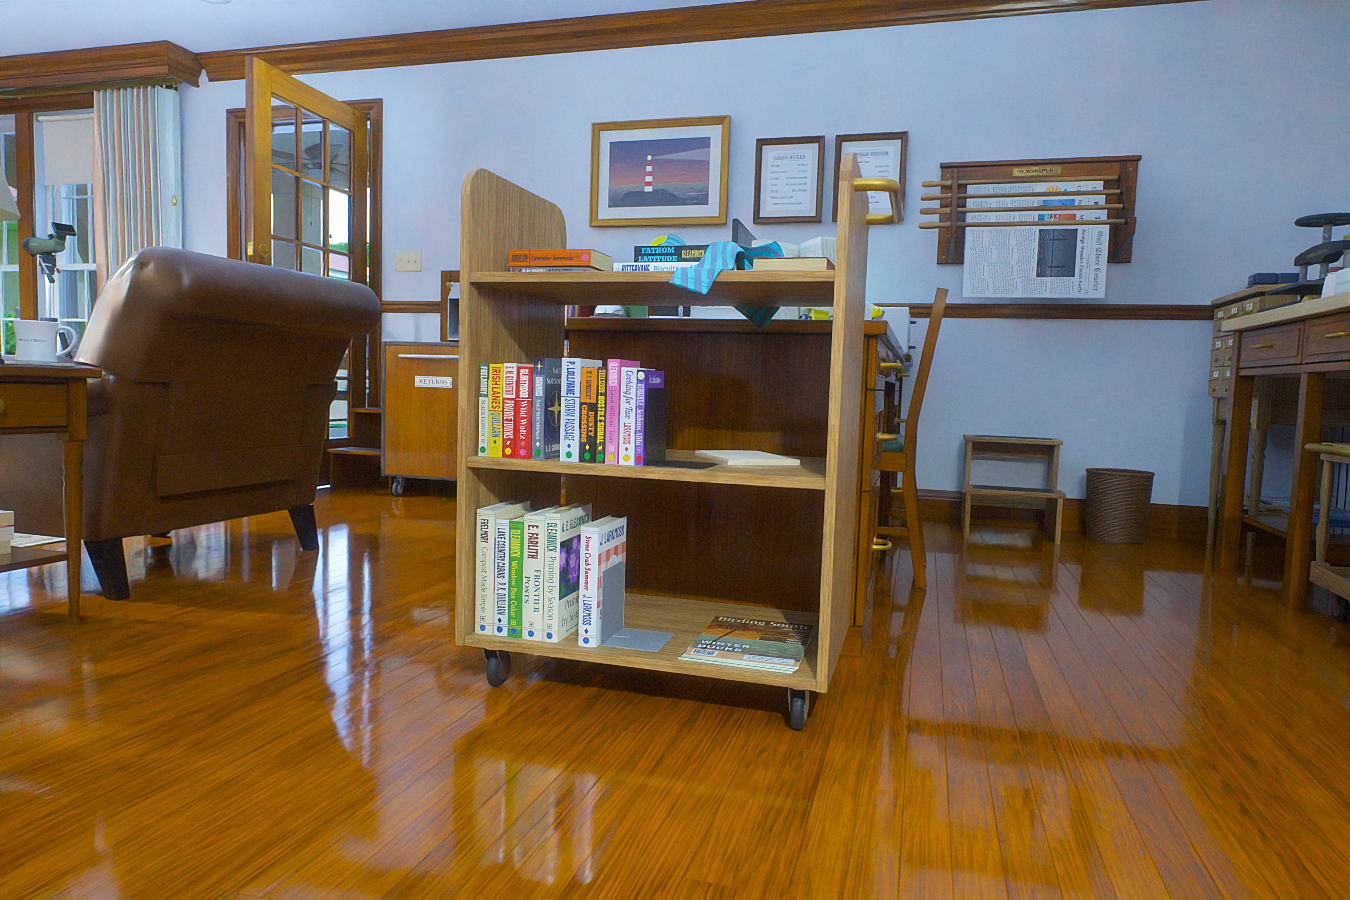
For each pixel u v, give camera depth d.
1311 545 2.529
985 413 3.940
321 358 2.751
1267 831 1.211
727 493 1.998
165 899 0.974
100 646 1.844
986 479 3.958
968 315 3.926
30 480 2.235
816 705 1.636
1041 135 3.800
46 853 1.058
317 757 1.346
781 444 1.955
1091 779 1.357
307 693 1.613
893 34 3.946
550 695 1.643
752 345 1.959
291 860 1.060
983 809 1.248
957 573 2.878
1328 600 2.657
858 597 1.930
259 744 1.386
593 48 4.342
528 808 1.208
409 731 1.456
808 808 1.234
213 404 2.408
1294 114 3.531
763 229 4.170
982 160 3.875
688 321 1.977
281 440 2.702
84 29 4.622
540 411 1.579
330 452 4.459
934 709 1.635
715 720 1.547
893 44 3.949
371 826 1.146
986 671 1.870
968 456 3.745
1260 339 2.839
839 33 4.012
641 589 2.073
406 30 4.495
